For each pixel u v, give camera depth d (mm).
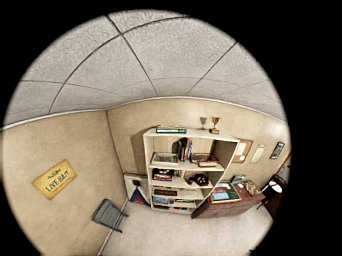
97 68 149
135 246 779
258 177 609
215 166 616
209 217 923
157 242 829
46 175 315
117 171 1410
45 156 319
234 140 391
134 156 1269
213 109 591
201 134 543
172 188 1171
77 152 638
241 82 124
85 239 484
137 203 1682
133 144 1156
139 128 1000
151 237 928
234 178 799
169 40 70
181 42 69
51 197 320
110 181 1201
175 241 790
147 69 219
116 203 1321
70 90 206
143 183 1414
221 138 436
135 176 1421
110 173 1209
